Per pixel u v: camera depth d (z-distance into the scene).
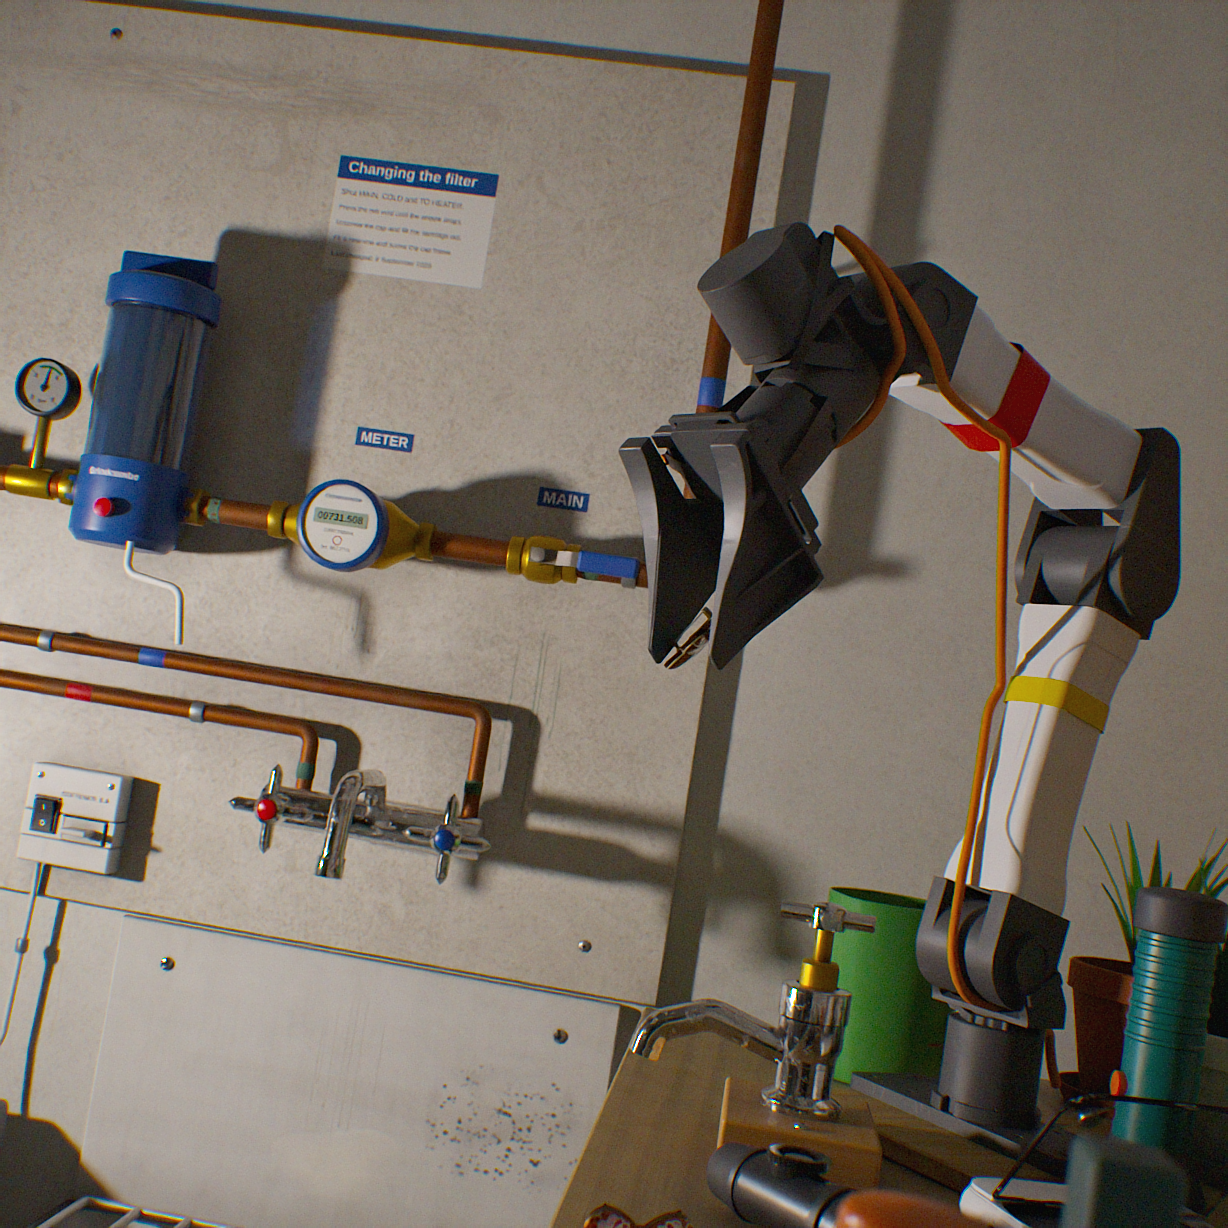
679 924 1.450
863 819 1.441
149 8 1.553
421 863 1.460
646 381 1.475
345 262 1.512
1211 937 0.933
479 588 1.475
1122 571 1.070
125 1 1.576
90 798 1.466
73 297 1.537
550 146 1.502
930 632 1.449
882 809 1.440
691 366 1.472
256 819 1.478
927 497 1.459
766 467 0.878
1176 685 1.423
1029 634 1.111
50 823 1.465
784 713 1.456
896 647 1.451
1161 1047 0.933
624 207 1.490
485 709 1.438
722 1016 0.975
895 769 1.442
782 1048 0.970
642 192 1.490
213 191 1.532
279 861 1.473
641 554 1.462
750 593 0.901
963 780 1.435
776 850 1.447
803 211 1.491
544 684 1.462
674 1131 0.997
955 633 1.446
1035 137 1.475
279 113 1.531
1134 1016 0.947
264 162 1.529
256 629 1.493
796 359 0.937
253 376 1.513
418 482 1.489
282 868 1.472
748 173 1.413
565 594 1.466
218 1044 1.471
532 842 1.451
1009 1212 0.842
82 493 1.411
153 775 1.491
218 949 1.478
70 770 1.471
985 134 1.480
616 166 1.494
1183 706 1.421
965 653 1.444
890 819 1.439
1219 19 1.467
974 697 1.440
